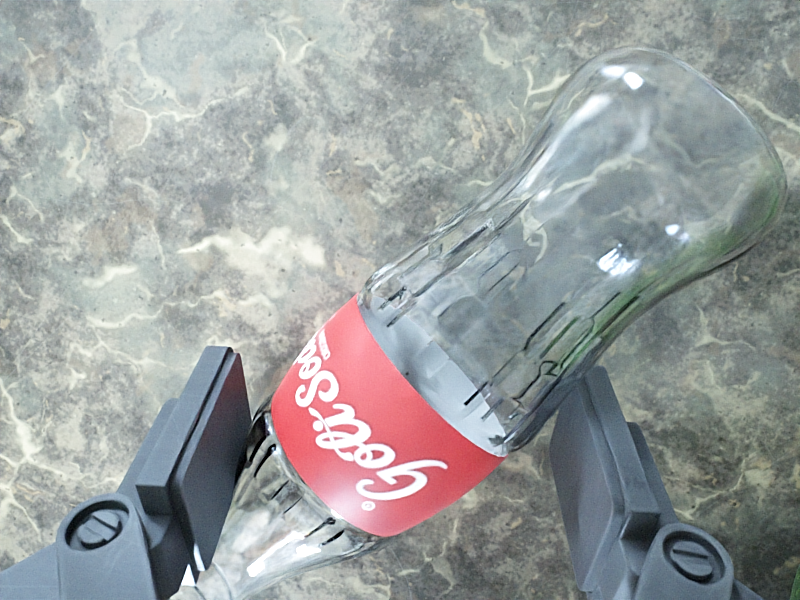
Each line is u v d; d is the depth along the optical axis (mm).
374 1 151
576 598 163
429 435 109
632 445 109
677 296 153
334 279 159
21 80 160
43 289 166
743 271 151
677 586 89
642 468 104
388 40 151
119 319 165
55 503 173
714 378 154
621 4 146
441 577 166
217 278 162
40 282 166
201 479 110
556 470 137
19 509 174
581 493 118
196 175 159
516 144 152
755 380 153
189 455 104
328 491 115
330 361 117
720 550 95
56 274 165
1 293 167
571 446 126
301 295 160
